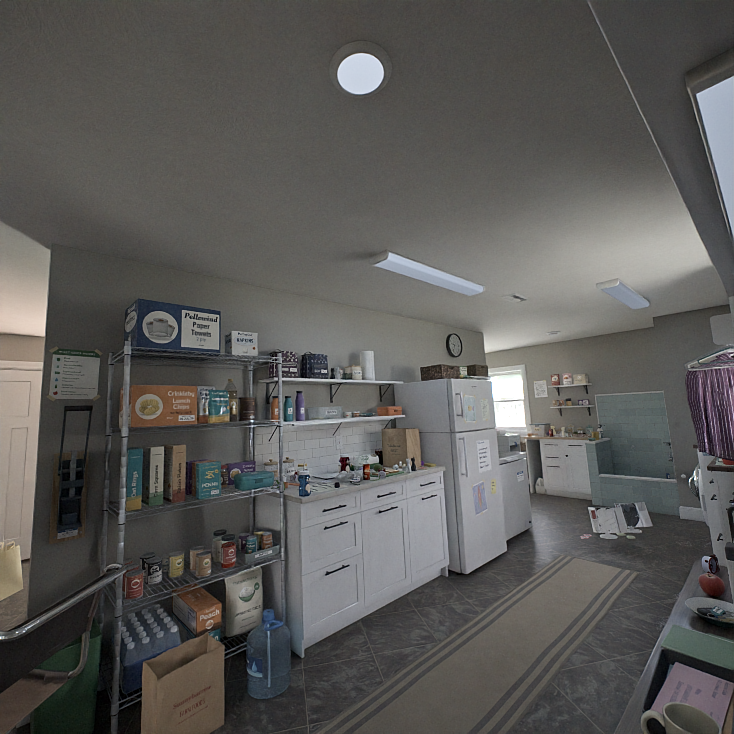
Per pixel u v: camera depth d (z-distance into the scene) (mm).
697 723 686
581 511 4956
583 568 3248
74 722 1706
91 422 2162
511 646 2241
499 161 1605
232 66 1116
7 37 1004
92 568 2083
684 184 404
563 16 1014
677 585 2888
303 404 2929
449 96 1258
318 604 2333
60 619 1329
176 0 934
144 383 2370
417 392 3633
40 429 2010
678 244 2559
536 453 6371
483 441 3577
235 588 2260
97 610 2075
